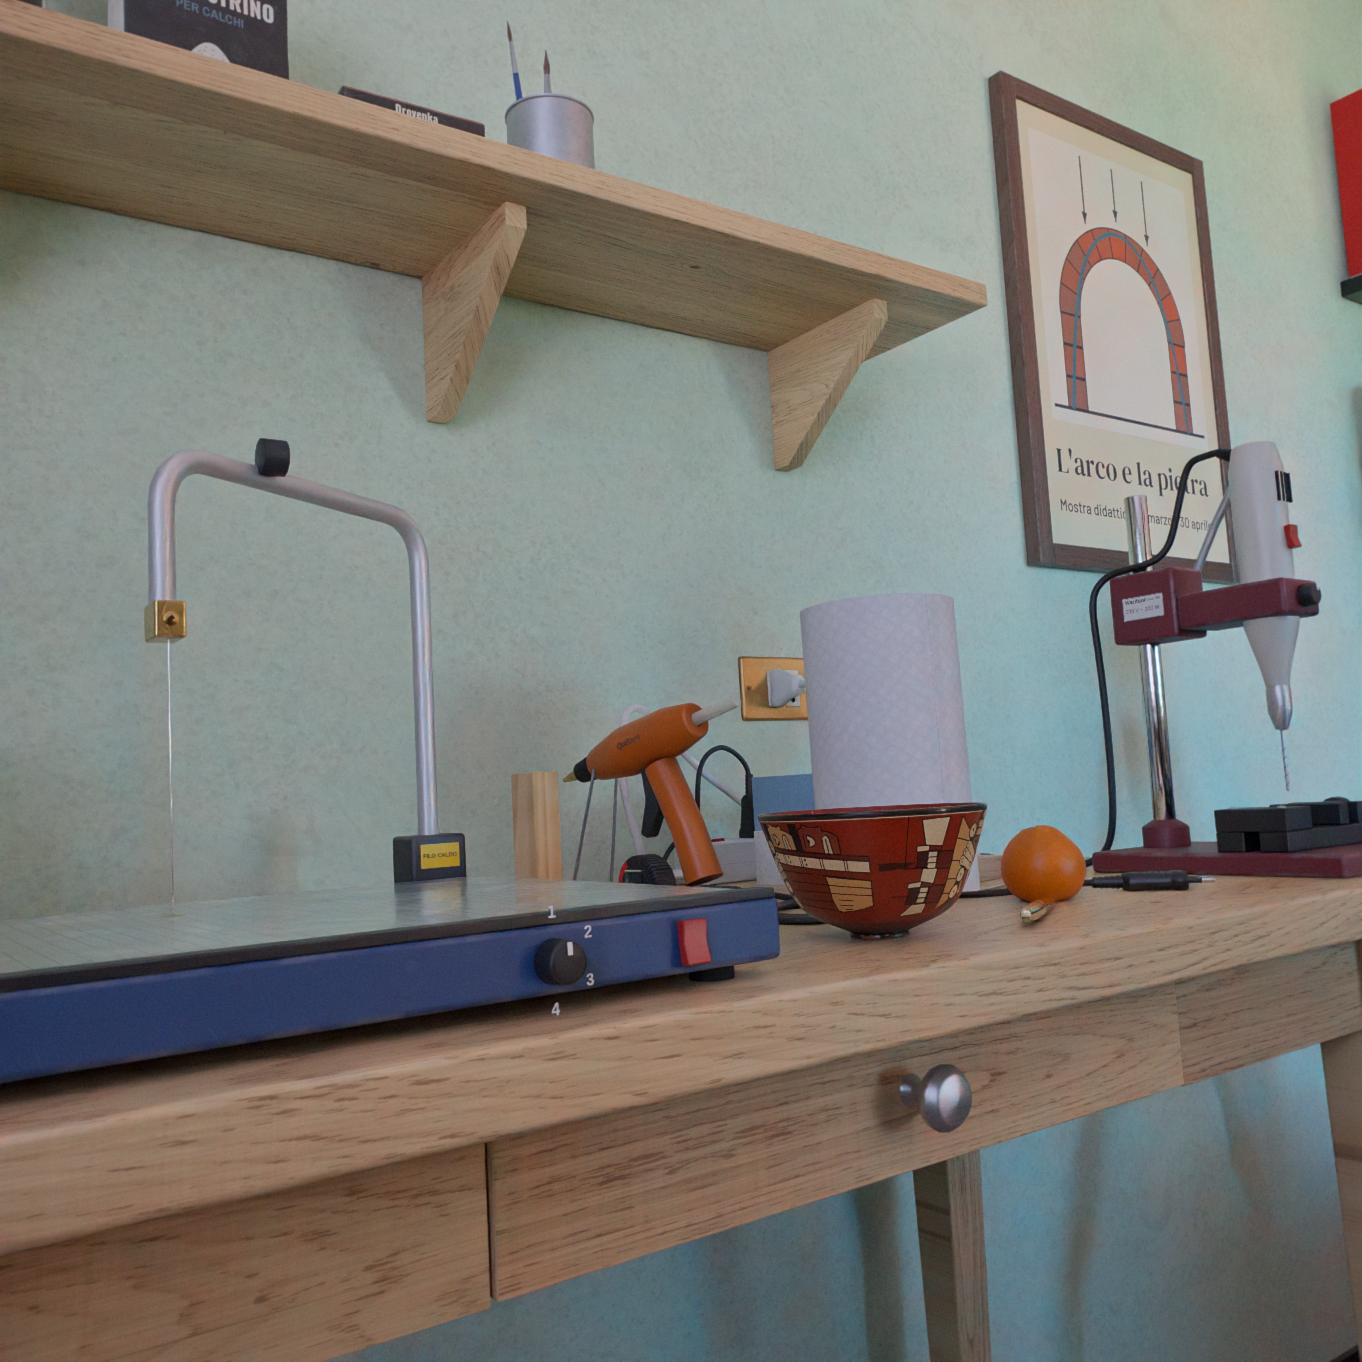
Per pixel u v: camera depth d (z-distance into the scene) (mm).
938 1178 1300
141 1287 434
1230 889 863
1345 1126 954
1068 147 1791
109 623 983
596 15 1337
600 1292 1170
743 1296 1264
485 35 1251
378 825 1094
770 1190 595
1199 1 2097
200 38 934
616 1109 480
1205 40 2094
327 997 454
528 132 1098
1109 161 1849
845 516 1473
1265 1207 1818
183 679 1011
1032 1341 1503
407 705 1122
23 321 971
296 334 1100
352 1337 474
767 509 1402
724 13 1448
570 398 1263
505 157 987
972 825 674
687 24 1413
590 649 1243
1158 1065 782
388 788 1103
